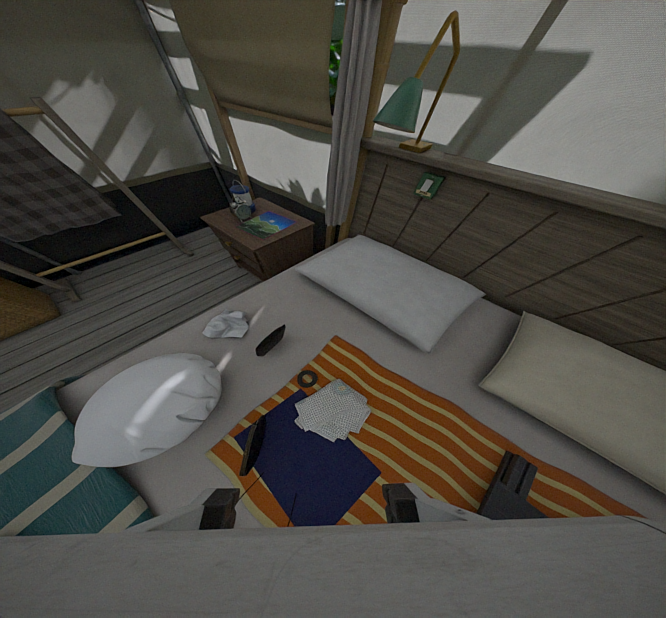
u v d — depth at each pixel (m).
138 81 1.050
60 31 0.828
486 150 0.559
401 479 0.456
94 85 0.971
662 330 0.538
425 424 0.523
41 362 1.087
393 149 0.587
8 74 0.827
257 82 0.752
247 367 0.601
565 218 0.495
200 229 1.871
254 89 0.788
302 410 0.521
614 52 0.363
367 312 0.667
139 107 1.114
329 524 0.410
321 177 0.999
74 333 1.195
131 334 1.201
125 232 1.517
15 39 0.788
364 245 0.789
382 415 0.533
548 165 0.511
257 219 1.084
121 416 0.363
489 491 0.441
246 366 0.603
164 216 1.605
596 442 0.443
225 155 1.390
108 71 0.967
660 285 0.478
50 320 1.243
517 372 0.526
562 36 0.380
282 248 1.084
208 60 0.812
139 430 0.365
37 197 0.960
